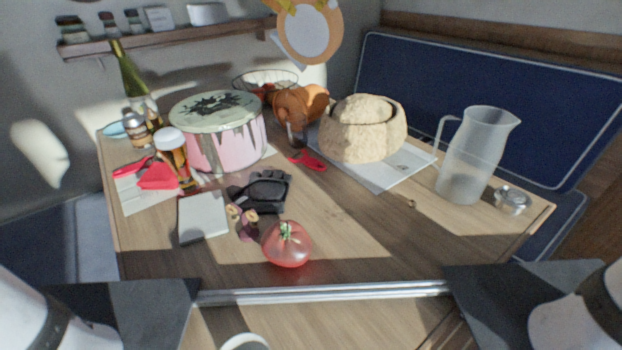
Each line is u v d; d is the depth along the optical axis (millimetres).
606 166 935
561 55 1009
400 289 453
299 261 474
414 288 454
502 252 527
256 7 1154
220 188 709
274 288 462
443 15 1306
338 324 432
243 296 453
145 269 524
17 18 780
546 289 439
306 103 855
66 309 329
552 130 938
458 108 1169
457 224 586
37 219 979
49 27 826
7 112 864
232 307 460
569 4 954
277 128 960
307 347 408
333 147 748
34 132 927
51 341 288
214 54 1148
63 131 973
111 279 777
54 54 861
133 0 909
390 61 1382
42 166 988
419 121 1336
